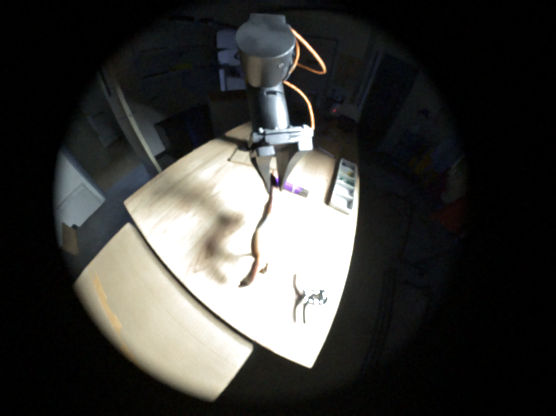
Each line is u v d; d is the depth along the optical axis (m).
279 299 0.240
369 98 3.191
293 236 0.336
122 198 1.413
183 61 1.425
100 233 1.047
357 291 0.921
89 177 1.088
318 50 1.868
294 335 0.194
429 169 1.849
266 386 0.472
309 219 0.371
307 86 2.564
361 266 1.067
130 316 0.166
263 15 0.069
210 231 0.331
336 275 0.272
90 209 1.120
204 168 0.492
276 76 0.113
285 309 0.227
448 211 0.624
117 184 1.576
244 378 0.509
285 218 0.370
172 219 0.343
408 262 0.932
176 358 0.137
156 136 1.770
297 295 0.246
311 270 0.281
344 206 0.404
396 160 2.273
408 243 1.197
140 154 1.426
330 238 0.334
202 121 2.002
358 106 2.265
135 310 0.177
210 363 0.144
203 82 1.953
